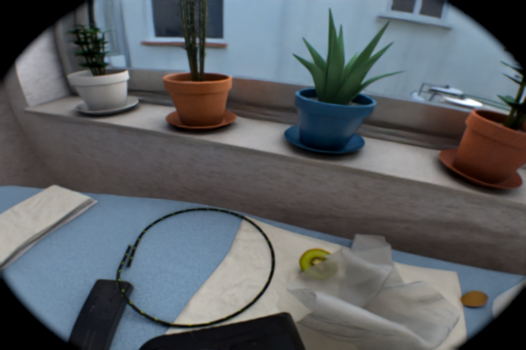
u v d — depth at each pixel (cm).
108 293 24.0
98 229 33.6
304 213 45.5
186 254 31.2
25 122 55.8
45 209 34.2
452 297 26.8
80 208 36.2
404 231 40.7
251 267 30.0
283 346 17.6
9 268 25.8
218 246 32.6
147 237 33.1
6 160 56.8
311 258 28.2
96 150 53.1
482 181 31.0
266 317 19.2
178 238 33.4
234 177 44.7
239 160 41.4
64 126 51.0
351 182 37.2
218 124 42.6
